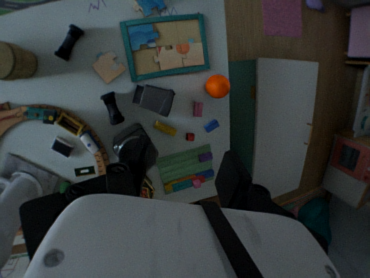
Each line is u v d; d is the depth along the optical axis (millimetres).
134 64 478
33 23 342
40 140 485
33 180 507
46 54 391
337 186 1852
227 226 58
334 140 1814
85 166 569
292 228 66
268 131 882
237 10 958
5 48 260
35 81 411
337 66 1386
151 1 404
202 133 647
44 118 407
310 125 928
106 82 473
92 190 80
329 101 1545
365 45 1098
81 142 532
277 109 840
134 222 53
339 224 2187
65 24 372
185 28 468
